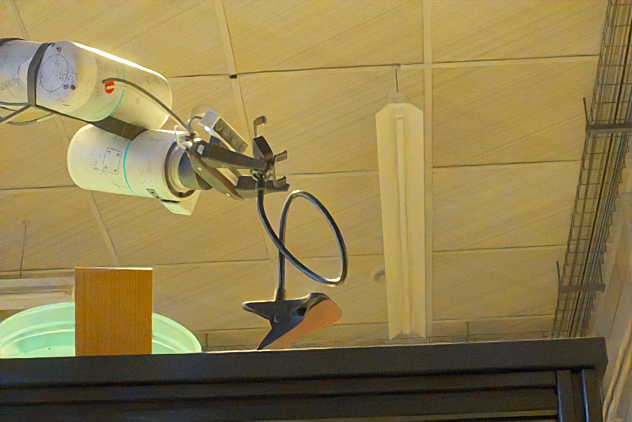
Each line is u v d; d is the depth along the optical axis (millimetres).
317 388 1312
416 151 4198
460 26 4176
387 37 4222
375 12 4114
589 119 4511
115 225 5197
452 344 1317
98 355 1333
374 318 5921
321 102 4517
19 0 4033
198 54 4284
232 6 4080
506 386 1303
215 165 1859
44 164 4821
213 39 4218
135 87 1880
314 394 1311
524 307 5853
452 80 4419
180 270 5517
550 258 5475
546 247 5390
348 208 5112
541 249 5409
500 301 5799
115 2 4053
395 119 4039
